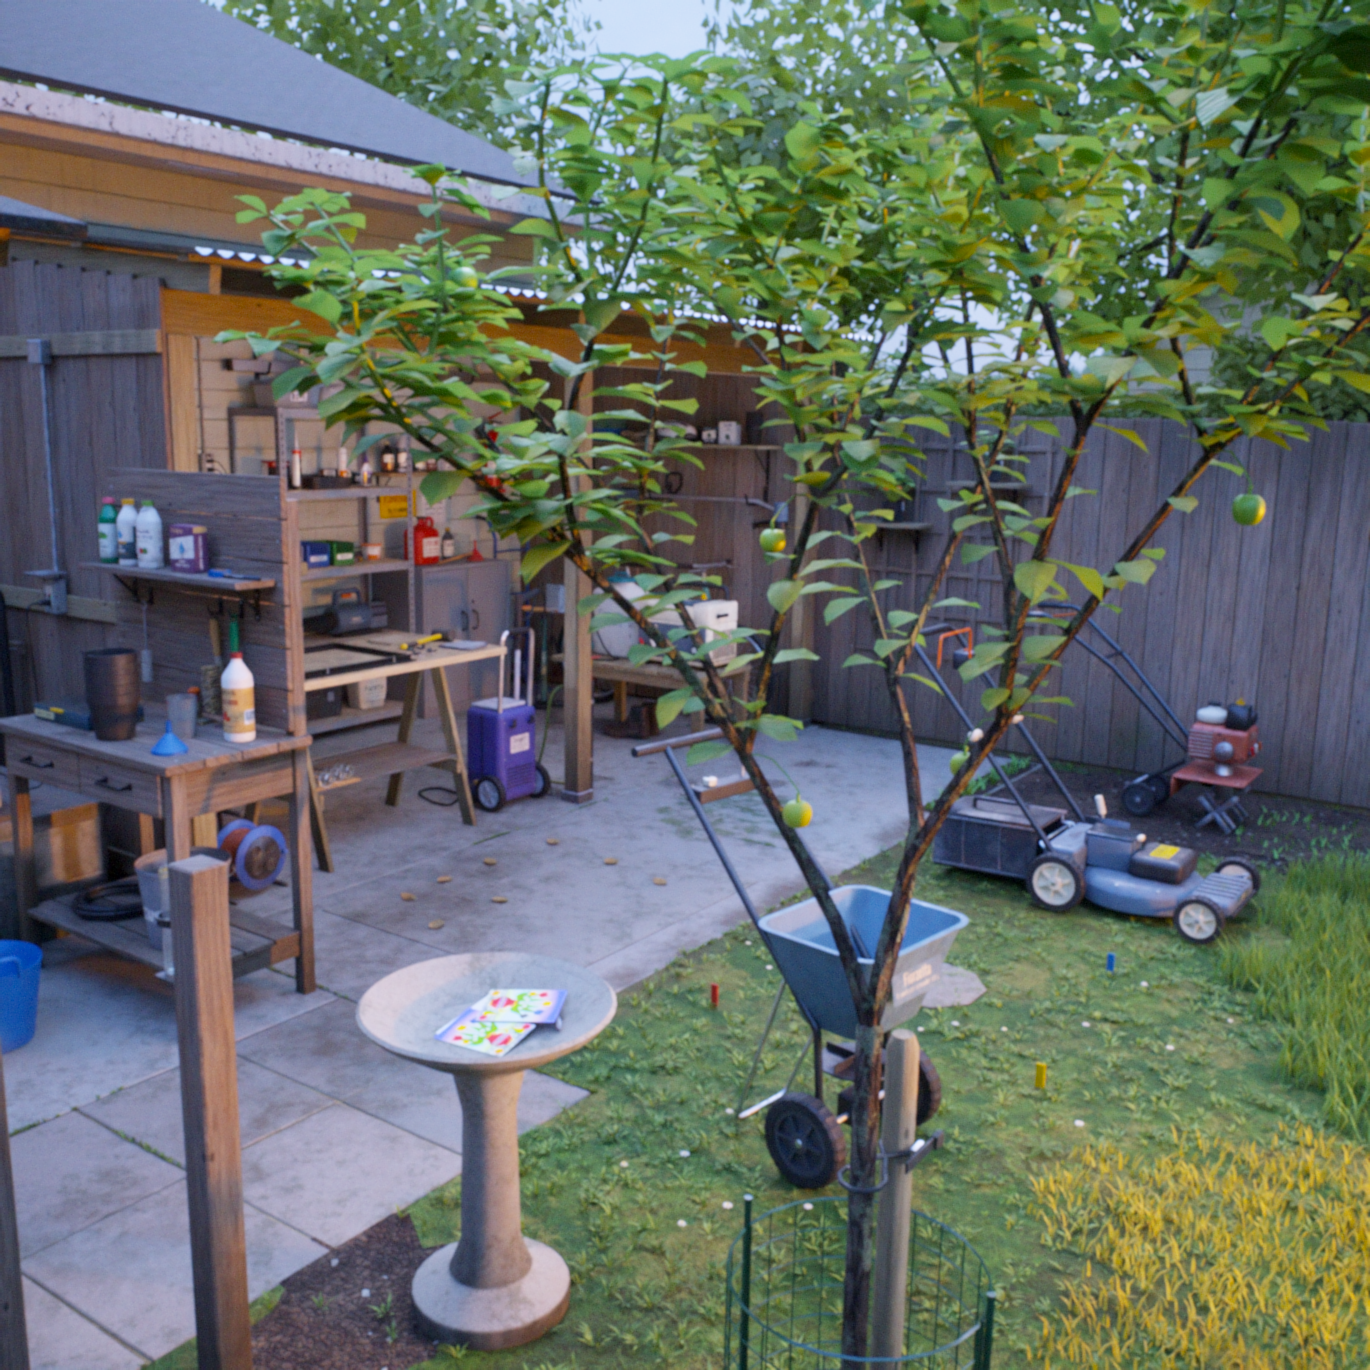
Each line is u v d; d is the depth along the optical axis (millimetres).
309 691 7428
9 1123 3367
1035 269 1321
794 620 7865
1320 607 6346
